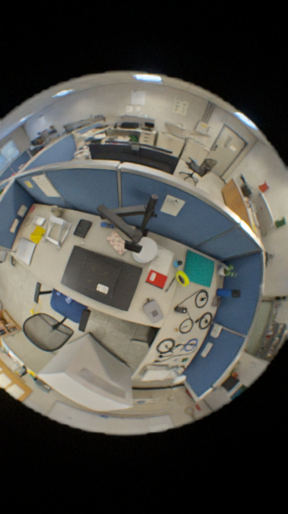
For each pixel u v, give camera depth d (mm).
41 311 1263
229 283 630
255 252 384
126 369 895
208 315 639
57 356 693
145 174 376
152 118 1118
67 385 282
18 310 1206
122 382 589
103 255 714
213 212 396
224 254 696
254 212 940
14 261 1434
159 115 1000
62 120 1103
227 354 242
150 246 655
